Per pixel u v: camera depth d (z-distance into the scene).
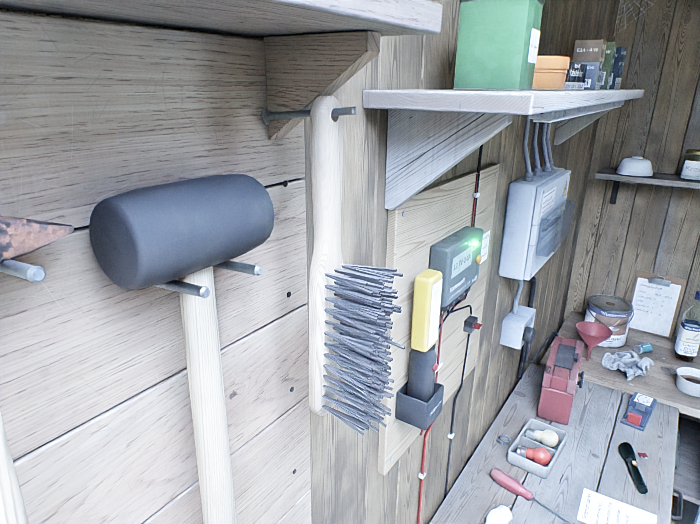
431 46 0.673
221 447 0.379
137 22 0.316
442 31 0.691
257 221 0.335
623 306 1.895
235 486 0.477
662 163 1.862
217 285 0.404
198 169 0.365
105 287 0.323
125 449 0.362
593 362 1.792
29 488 0.307
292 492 0.566
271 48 0.390
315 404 0.451
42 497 0.316
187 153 0.354
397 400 0.777
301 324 0.514
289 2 0.233
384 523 0.890
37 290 0.287
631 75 1.842
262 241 0.355
